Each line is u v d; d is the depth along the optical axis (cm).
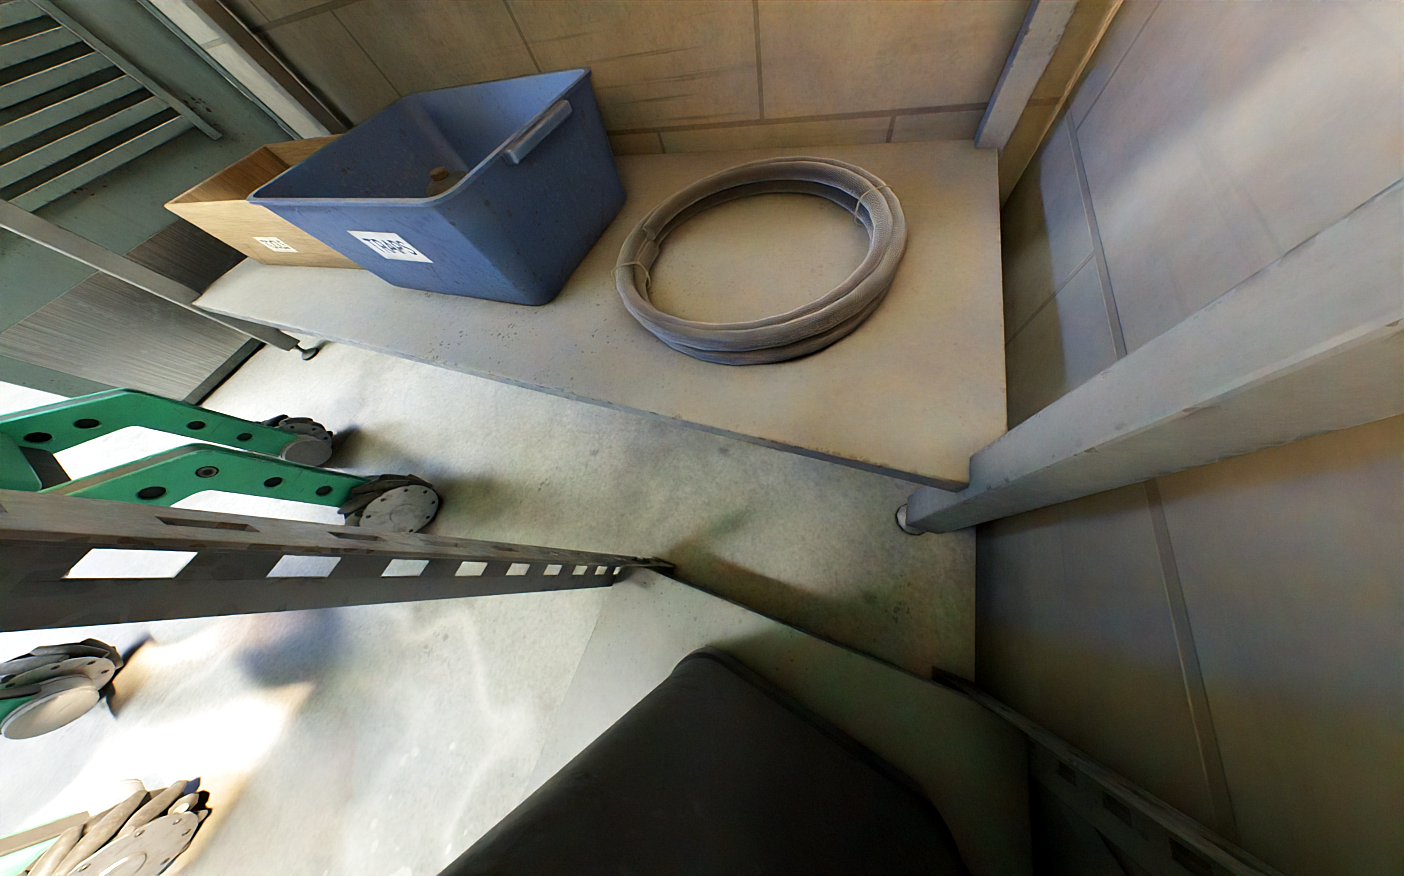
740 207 49.1
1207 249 21.0
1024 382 37.7
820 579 41.4
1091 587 23.7
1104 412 14.6
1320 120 16.9
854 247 40.5
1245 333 10.1
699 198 47.5
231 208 54.9
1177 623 18.1
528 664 42.8
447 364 44.3
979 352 30.6
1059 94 42.7
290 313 58.7
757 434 30.7
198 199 63.3
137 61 72.7
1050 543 28.4
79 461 83.2
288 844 38.3
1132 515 21.9
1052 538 28.3
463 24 56.9
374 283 58.4
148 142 74.6
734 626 32.2
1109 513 23.6
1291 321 9.1
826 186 44.4
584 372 38.6
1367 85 15.5
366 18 60.9
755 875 11.0
